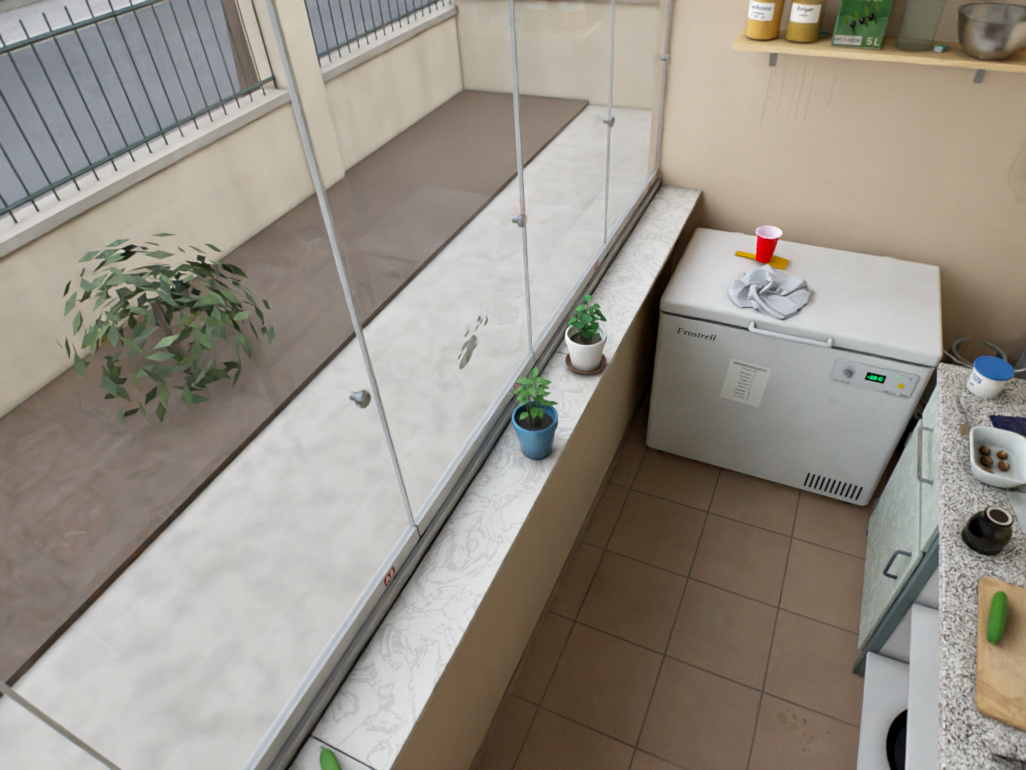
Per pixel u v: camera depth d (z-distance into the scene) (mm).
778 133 2473
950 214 2394
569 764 2034
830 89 2303
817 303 2312
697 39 2383
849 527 2609
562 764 2036
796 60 2291
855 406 2340
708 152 2633
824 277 2428
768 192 2633
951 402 1899
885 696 1959
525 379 1555
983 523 1496
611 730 2102
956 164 2282
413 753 1505
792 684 2170
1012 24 1794
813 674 2189
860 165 2421
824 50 2059
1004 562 1506
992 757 1207
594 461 2530
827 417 2422
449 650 1323
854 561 2495
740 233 2729
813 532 2604
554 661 2284
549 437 1631
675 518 2698
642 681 2212
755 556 2541
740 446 2698
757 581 2461
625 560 2566
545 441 1632
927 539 1717
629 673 2236
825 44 2102
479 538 1521
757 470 2743
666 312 2444
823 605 2371
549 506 2077
